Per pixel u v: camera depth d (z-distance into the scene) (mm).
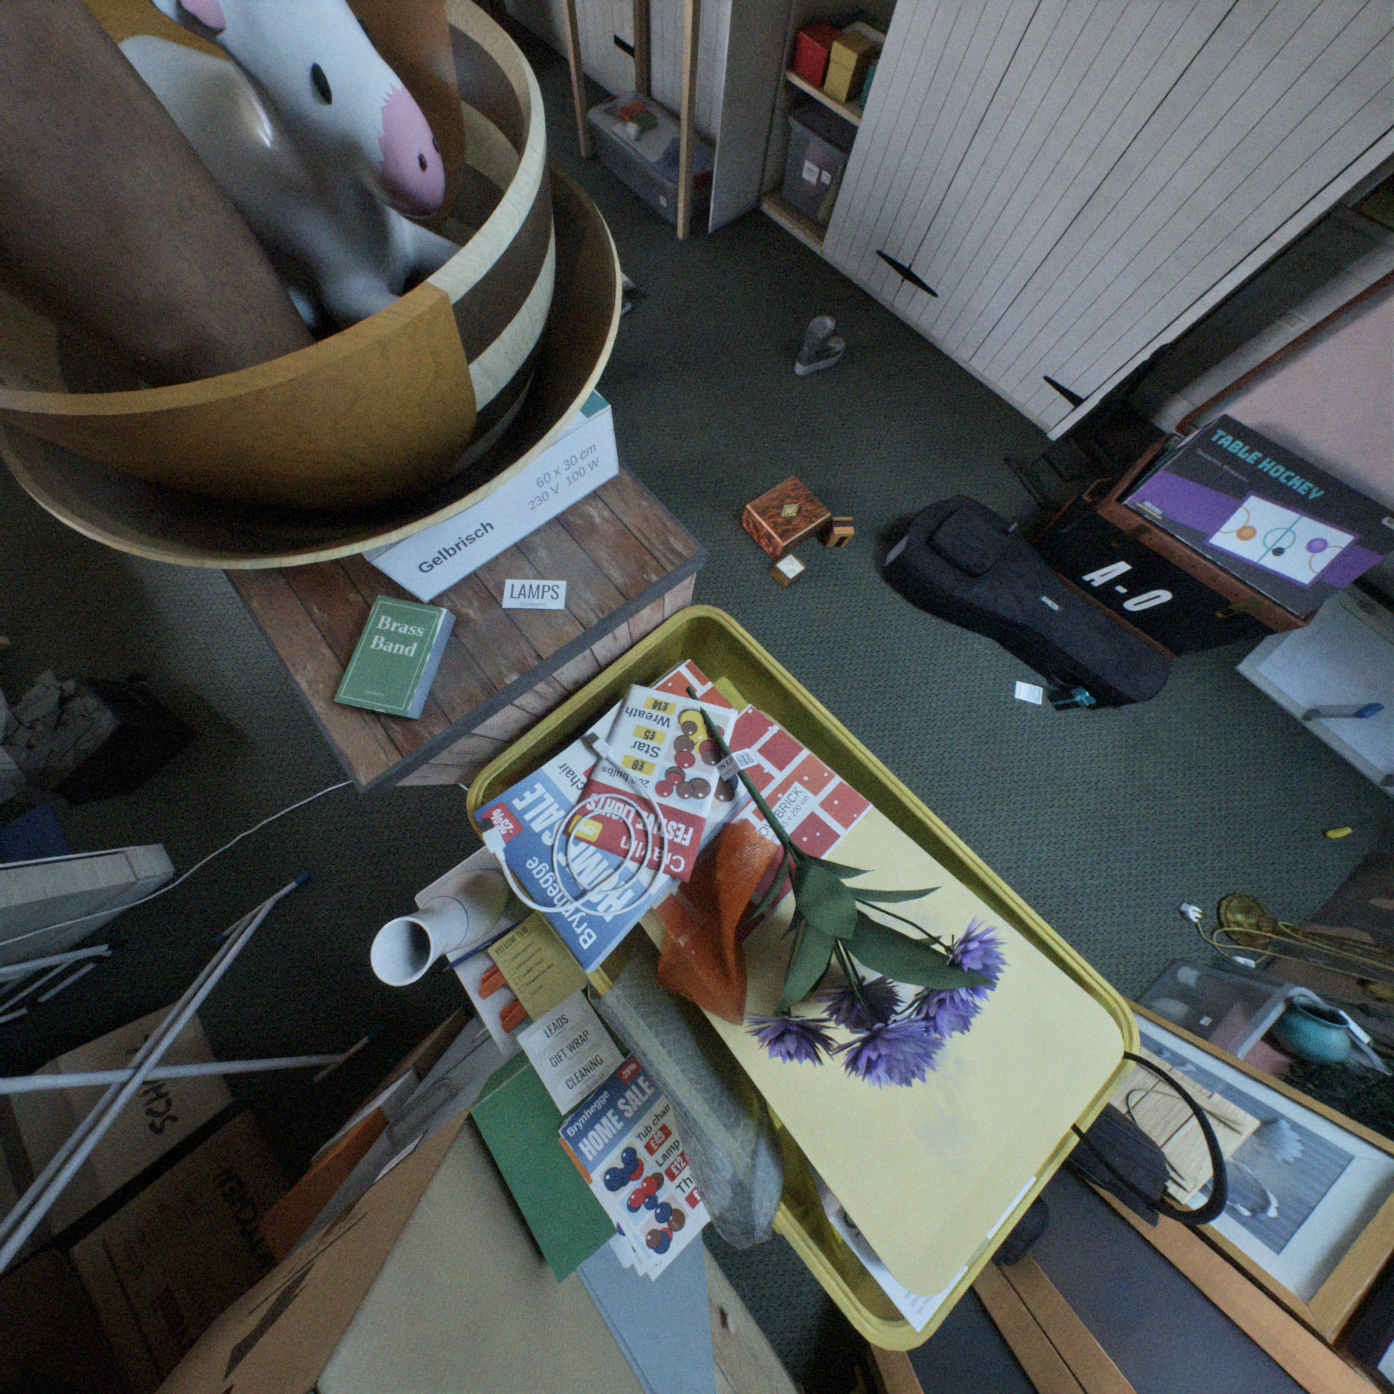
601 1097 496
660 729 431
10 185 108
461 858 1300
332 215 170
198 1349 464
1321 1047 926
